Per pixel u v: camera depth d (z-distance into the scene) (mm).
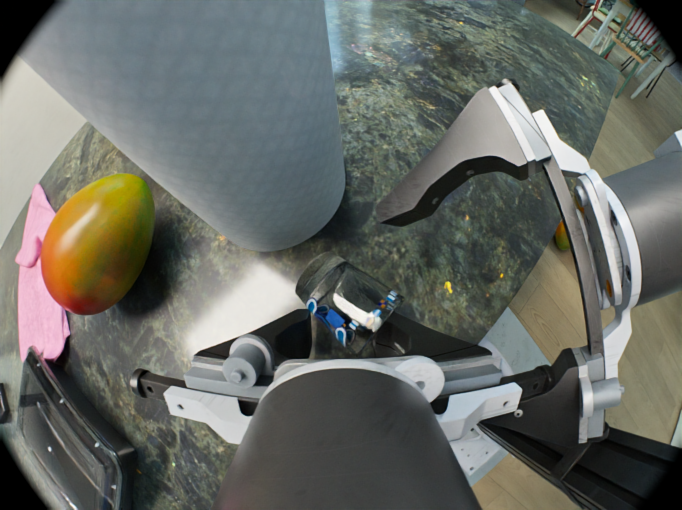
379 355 152
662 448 60
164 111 62
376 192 214
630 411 676
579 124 232
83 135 301
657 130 1160
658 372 697
